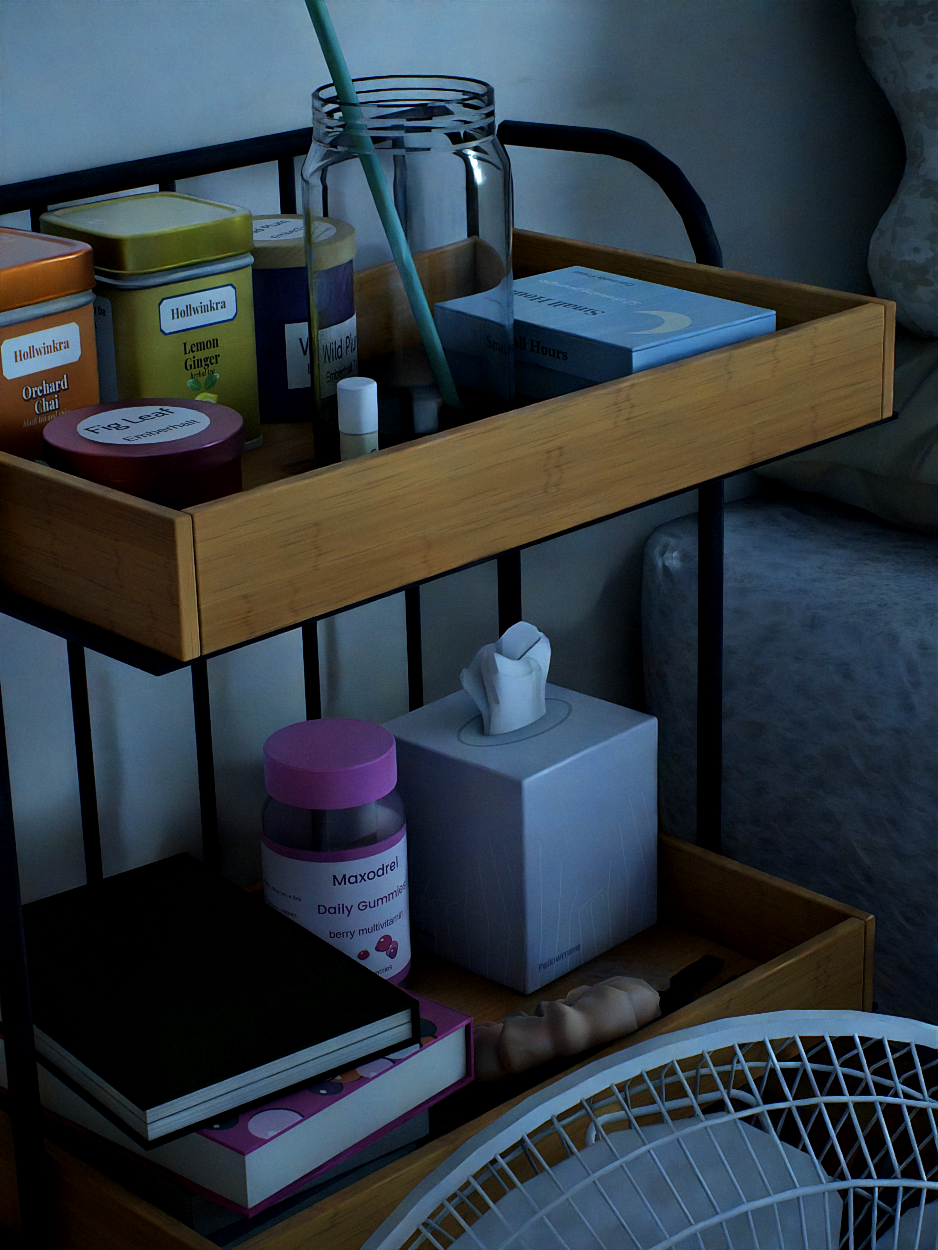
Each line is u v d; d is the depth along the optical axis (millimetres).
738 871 1447
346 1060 1200
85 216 1216
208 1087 1155
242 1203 1154
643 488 1178
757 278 1326
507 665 1428
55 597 1066
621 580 1673
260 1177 1154
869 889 1553
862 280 1772
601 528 1647
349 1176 1226
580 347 1208
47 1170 1199
